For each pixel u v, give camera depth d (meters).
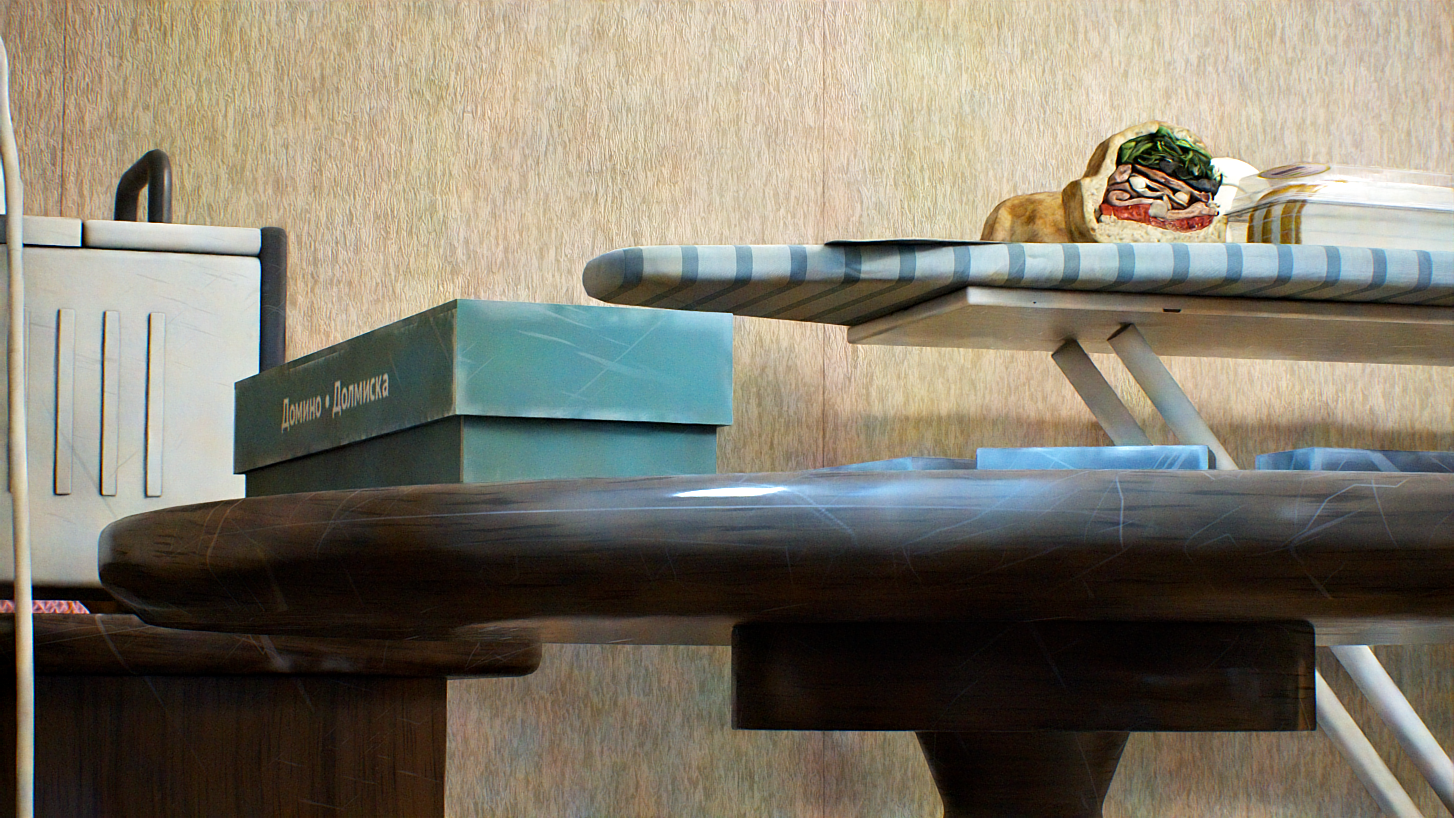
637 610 0.694
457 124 2.219
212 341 1.236
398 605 0.667
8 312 1.199
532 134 2.233
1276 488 0.606
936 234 2.313
